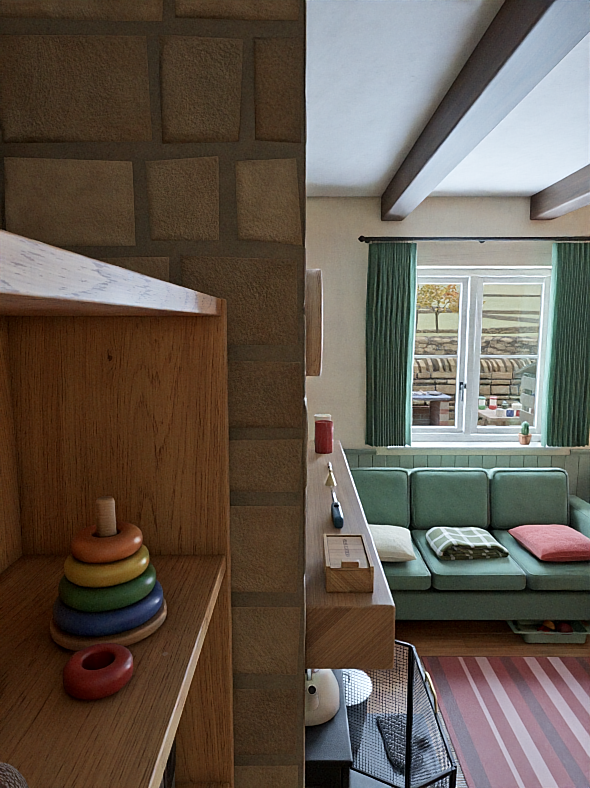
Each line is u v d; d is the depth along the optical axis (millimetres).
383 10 1443
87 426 708
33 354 696
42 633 543
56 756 389
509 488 3487
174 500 720
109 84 691
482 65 1570
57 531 726
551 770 2147
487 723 2399
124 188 707
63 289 230
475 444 3806
